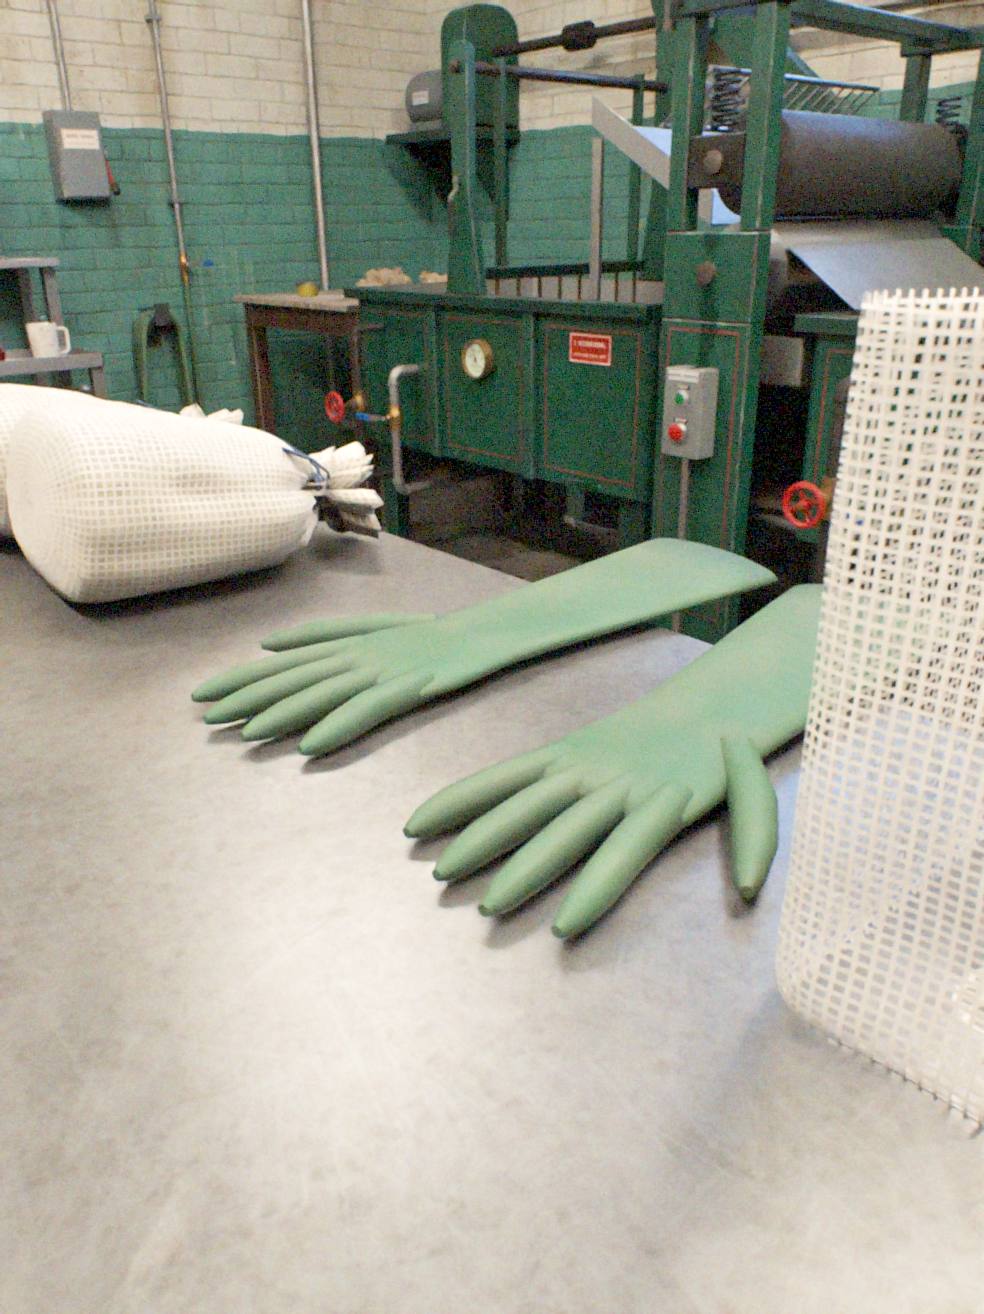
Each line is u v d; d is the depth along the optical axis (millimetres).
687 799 476
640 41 3630
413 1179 311
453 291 3009
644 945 410
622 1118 331
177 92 3826
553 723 593
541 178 4148
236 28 3899
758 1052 357
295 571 862
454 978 394
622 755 508
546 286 3860
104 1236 295
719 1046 360
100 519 705
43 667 681
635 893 442
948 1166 313
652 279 3496
